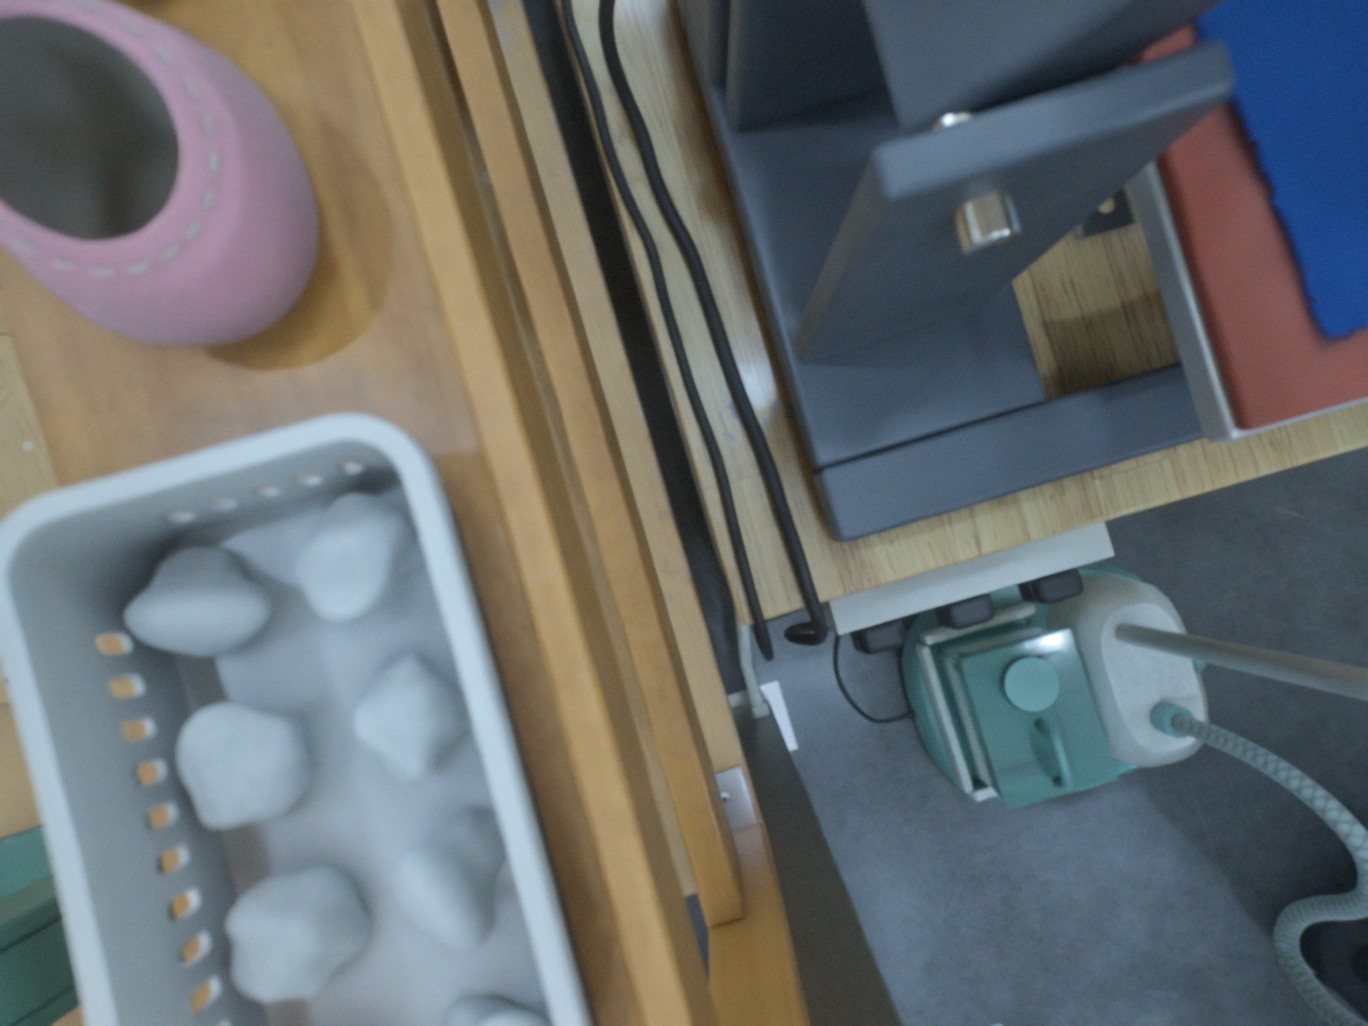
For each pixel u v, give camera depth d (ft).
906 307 1.326
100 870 0.758
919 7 0.894
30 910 1.386
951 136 0.823
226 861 0.888
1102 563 4.265
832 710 4.498
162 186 0.908
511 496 0.798
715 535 1.703
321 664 0.896
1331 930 4.088
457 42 1.474
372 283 0.919
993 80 0.856
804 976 1.712
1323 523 4.523
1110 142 0.850
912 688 4.252
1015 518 1.700
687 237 1.689
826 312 1.222
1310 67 1.216
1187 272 1.250
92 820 0.762
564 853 0.904
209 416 0.915
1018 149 0.824
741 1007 1.182
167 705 0.871
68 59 0.850
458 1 1.476
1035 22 0.815
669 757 1.444
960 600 2.042
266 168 0.787
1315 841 4.483
